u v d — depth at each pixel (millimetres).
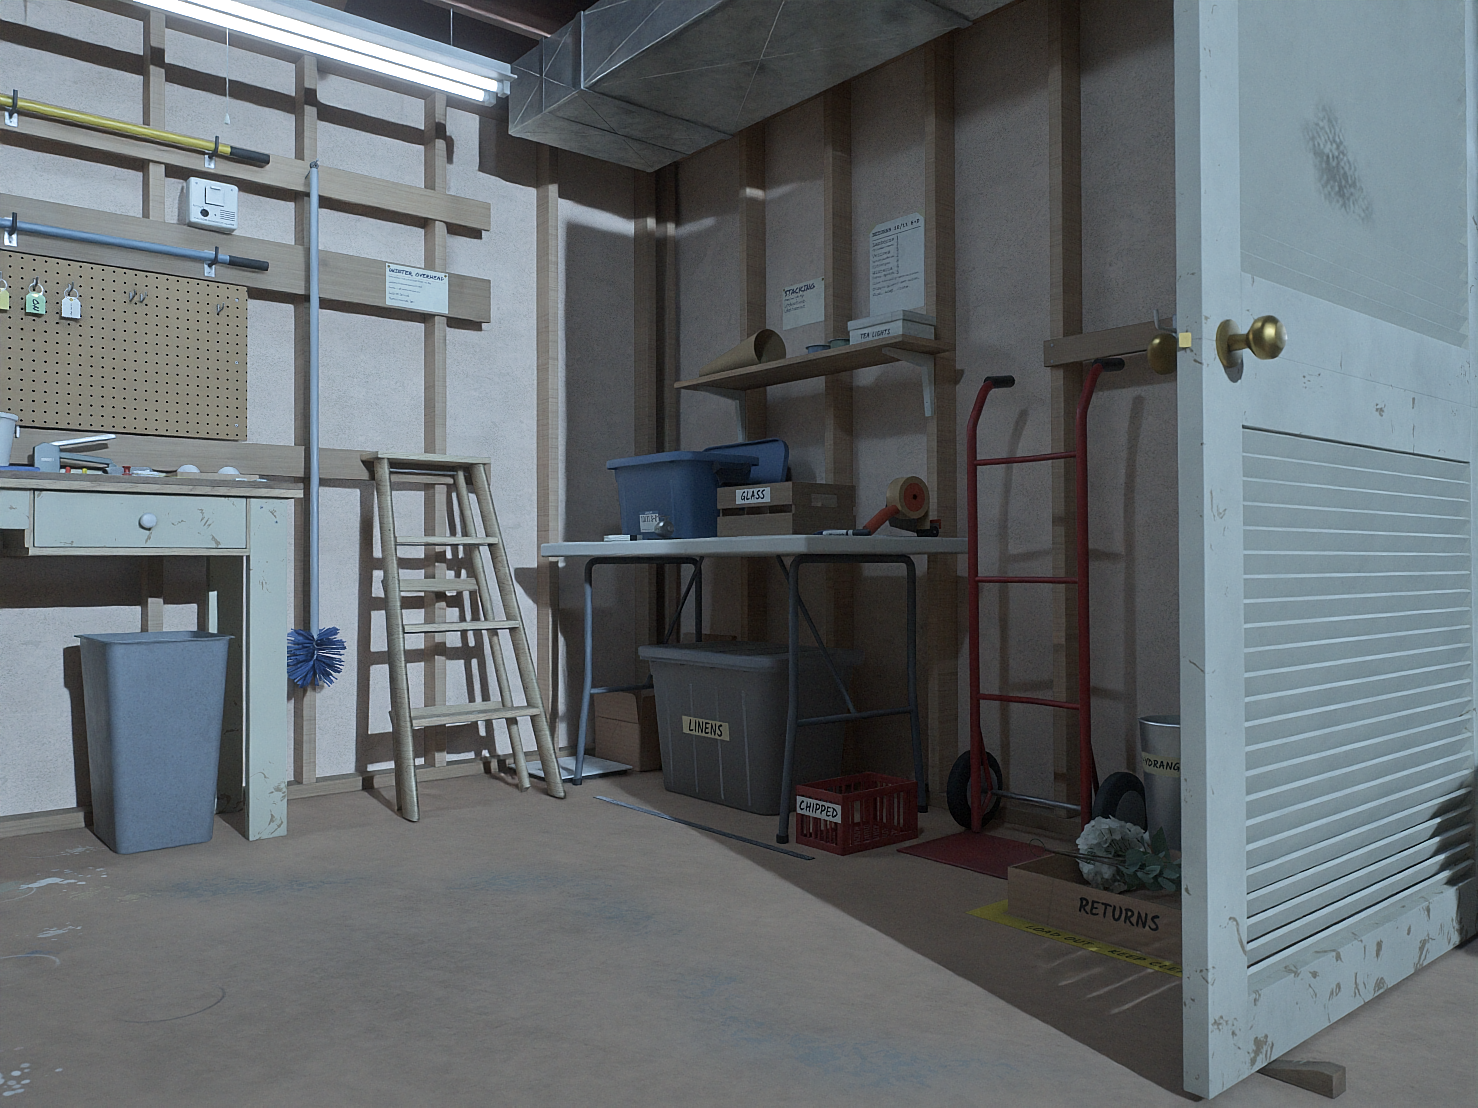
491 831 2807
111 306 2902
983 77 3064
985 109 3058
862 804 2601
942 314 3095
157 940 1996
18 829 2775
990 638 3034
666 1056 1517
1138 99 2704
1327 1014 1579
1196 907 1378
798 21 2698
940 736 3067
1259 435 1477
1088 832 2220
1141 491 2692
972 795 2735
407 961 1885
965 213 3109
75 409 2846
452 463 3424
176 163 3009
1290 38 1572
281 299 3284
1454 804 1960
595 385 3980
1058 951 1923
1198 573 1379
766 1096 1402
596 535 3975
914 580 2985
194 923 2090
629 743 3642
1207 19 1394
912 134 3262
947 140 3119
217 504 2680
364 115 3452
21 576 2859
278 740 2763
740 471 3386
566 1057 1515
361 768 3419
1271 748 1491
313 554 3140
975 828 2730
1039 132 2923
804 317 3610
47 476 2429
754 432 3718
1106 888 2268
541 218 3805
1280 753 1526
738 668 2957
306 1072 1473
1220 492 1400
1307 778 1605
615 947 1951
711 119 3289
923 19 2690
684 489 3325
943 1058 1508
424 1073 1469
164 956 1914
